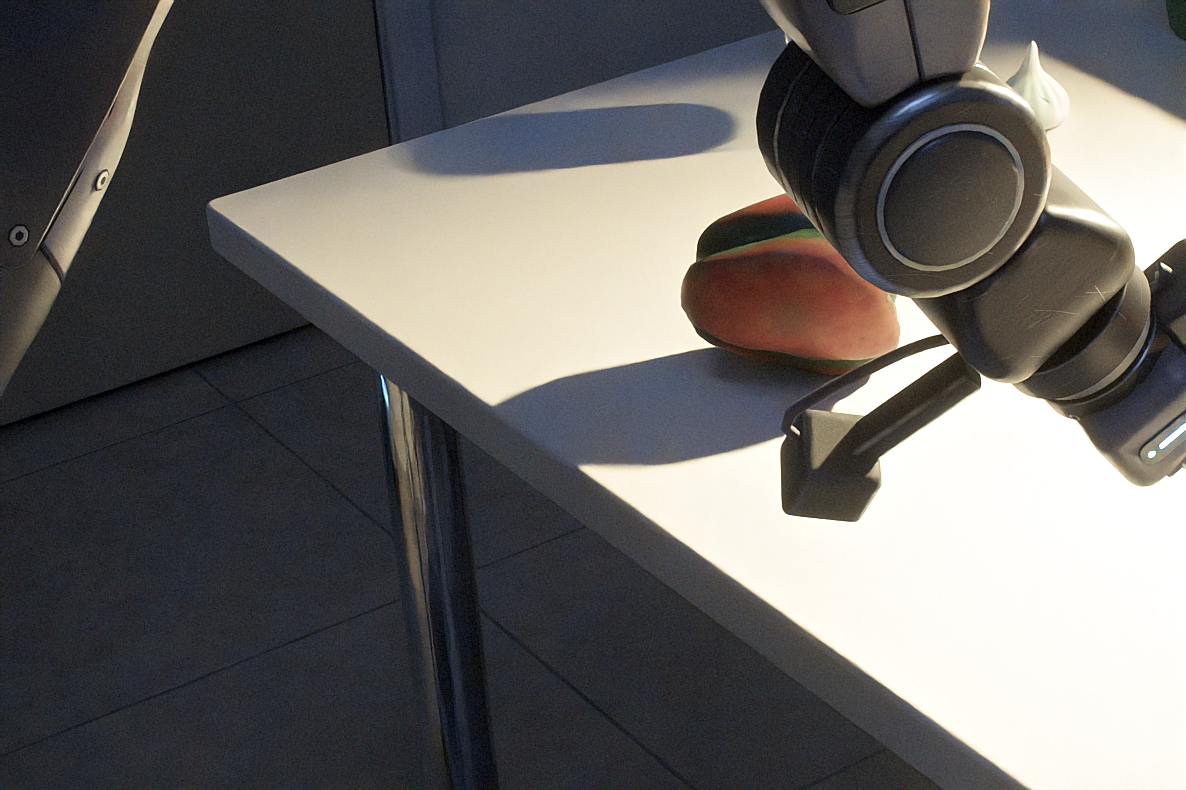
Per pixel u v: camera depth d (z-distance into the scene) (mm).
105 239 2638
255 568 2369
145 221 2656
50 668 2245
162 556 2402
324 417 2625
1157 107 1259
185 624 2292
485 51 2805
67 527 2465
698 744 2067
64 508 2499
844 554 912
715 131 1277
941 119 610
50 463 2584
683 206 1197
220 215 1234
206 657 2241
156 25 462
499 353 1076
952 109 609
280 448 2573
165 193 2657
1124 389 682
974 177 617
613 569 2317
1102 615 864
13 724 2172
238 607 2310
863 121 612
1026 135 620
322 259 1177
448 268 1157
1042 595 878
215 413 2653
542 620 2250
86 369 2679
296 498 2480
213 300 2732
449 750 1347
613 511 966
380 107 2760
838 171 614
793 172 640
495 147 1282
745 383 1034
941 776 822
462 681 1329
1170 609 864
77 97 447
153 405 2680
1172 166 1193
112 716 2170
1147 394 679
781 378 1036
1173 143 1217
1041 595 878
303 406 2651
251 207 1238
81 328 2659
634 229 1179
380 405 1264
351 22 2704
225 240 1235
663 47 2933
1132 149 1215
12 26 436
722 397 1025
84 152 451
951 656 849
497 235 1185
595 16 2867
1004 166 619
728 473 970
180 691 2196
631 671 2168
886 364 697
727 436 996
